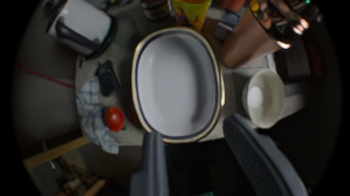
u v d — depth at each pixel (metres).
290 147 0.569
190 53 0.239
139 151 1.222
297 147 0.455
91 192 0.794
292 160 0.472
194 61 0.240
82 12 0.123
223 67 0.247
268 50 0.101
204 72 0.233
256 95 0.233
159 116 0.248
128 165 1.252
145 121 0.217
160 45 0.235
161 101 0.251
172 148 0.917
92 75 0.286
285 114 0.227
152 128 0.220
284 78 0.377
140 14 0.264
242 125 0.061
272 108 0.204
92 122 0.226
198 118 0.237
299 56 0.247
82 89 0.251
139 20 0.265
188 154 0.903
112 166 1.291
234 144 0.065
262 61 0.233
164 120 0.248
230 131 0.071
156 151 0.054
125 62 0.272
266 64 0.232
